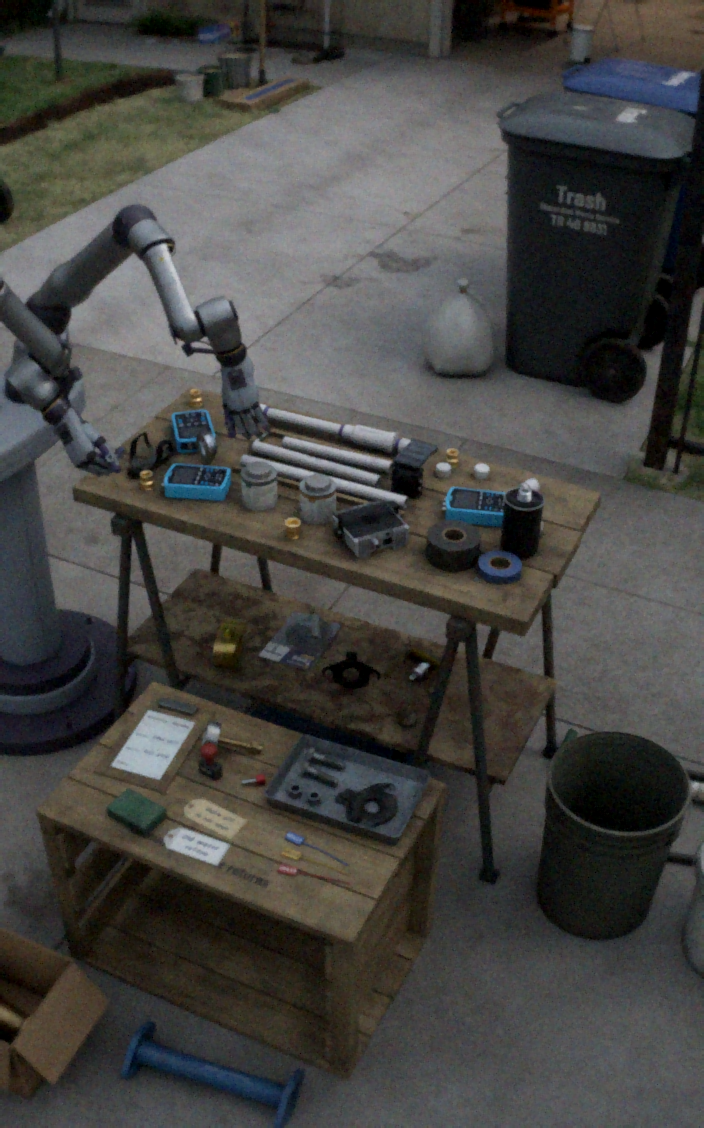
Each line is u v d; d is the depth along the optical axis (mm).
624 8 11304
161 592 3577
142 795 2273
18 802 2887
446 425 4393
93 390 4544
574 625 3501
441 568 2401
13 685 3024
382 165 6778
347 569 2399
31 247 5707
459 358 4607
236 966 2516
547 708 2992
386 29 9067
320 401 4511
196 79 7726
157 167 6707
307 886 2146
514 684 2877
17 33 9878
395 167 6755
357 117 7581
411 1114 2265
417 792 2334
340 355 4815
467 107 7870
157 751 2396
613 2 11546
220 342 2478
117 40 9465
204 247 5708
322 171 6663
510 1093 2306
